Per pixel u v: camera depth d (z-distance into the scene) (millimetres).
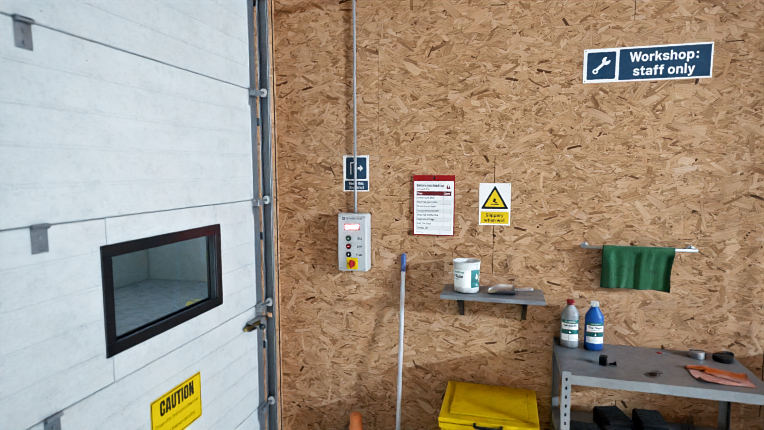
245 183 2395
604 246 2380
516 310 2580
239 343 2375
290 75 2762
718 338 2358
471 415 2306
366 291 2778
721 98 2256
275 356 2630
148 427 1783
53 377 1404
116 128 1605
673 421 2445
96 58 1524
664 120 2321
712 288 2342
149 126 1751
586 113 2402
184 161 1942
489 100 2508
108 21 1566
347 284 2803
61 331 1426
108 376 1597
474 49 2502
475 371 2668
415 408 2775
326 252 2815
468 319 2649
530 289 2411
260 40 2487
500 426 2221
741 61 2223
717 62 2246
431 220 2630
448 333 2684
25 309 1318
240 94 2334
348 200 2751
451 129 2570
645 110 2337
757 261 2286
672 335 2406
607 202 2418
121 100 1623
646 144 2350
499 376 2638
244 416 2439
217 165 2162
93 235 1526
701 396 1987
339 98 2705
